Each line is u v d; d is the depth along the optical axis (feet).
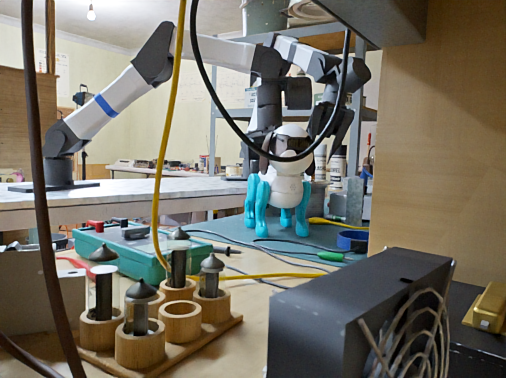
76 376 0.631
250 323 1.107
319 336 0.343
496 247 1.162
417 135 1.267
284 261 1.706
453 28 1.190
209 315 1.052
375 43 1.246
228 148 16.362
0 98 8.806
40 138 0.686
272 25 6.270
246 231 2.272
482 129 1.163
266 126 2.744
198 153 17.328
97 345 0.895
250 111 6.147
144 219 16.991
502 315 0.822
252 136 2.709
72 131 2.814
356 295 0.391
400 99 1.290
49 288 0.632
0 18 14.549
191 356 0.924
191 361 0.902
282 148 1.988
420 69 1.249
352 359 0.342
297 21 5.690
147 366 0.838
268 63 2.724
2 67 8.731
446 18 1.199
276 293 0.389
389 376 0.389
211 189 3.269
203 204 3.232
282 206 2.087
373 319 0.367
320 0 0.903
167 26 2.692
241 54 2.755
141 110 19.276
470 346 0.765
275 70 2.727
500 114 1.135
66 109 16.944
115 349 0.862
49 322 1.006
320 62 3.098
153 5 12.895
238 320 1.101
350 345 0.336
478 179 1.177
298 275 1.510
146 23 14.858
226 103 16.270
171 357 0.880
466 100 1.182
